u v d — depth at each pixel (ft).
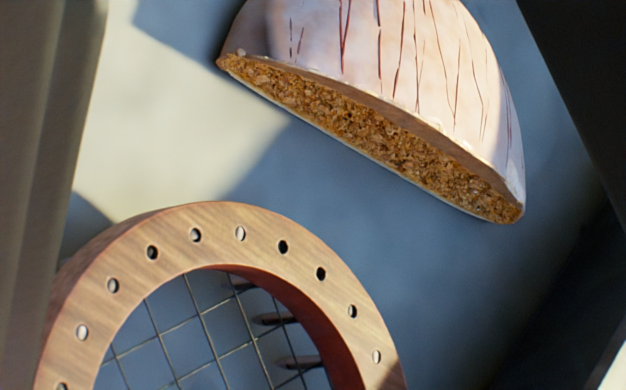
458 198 1.227
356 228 1.155
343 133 1.148
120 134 1.014
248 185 1.087
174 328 0.944
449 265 1.221
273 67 1.064
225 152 1.076
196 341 1.032
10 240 0.188
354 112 1.106
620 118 0.318
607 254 1.262
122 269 0.885
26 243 0.197
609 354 1.084
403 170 1.189
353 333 1.005
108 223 0.996
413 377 1.174
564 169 1.345
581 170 1.362
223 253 0.940
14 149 0.174
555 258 1.318
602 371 1.072
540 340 1.217
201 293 1.042
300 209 1.118
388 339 1.027
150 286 0.897
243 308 1.066
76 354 0.852
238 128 1.088
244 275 0.977
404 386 1.030
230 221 0.948
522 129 1.312
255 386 1.062
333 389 1.024
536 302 1.291
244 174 1.086
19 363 0.222
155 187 1.028
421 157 1.160
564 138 1.352
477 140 1.143
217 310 1.049
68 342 0.850
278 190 1.106
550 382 1.150
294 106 1.118
